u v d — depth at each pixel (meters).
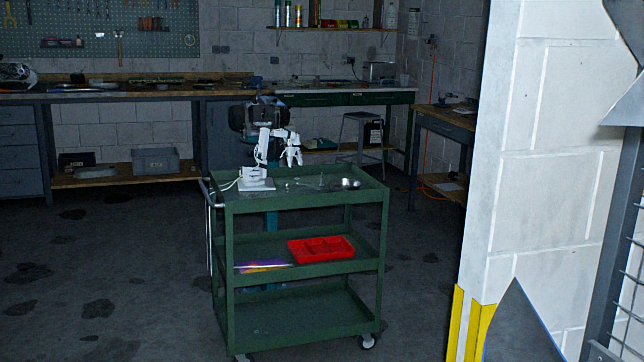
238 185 2.634
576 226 1.205
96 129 5.185
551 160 1.128
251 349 2.572
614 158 1.183
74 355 2.714
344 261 2.595
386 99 5.415
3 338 2.828
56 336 2.860
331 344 2.875
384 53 5.887
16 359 2.669
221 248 2.807
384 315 3.162
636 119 0.512
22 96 4.275
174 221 4.394
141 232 4.166
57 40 4.839
